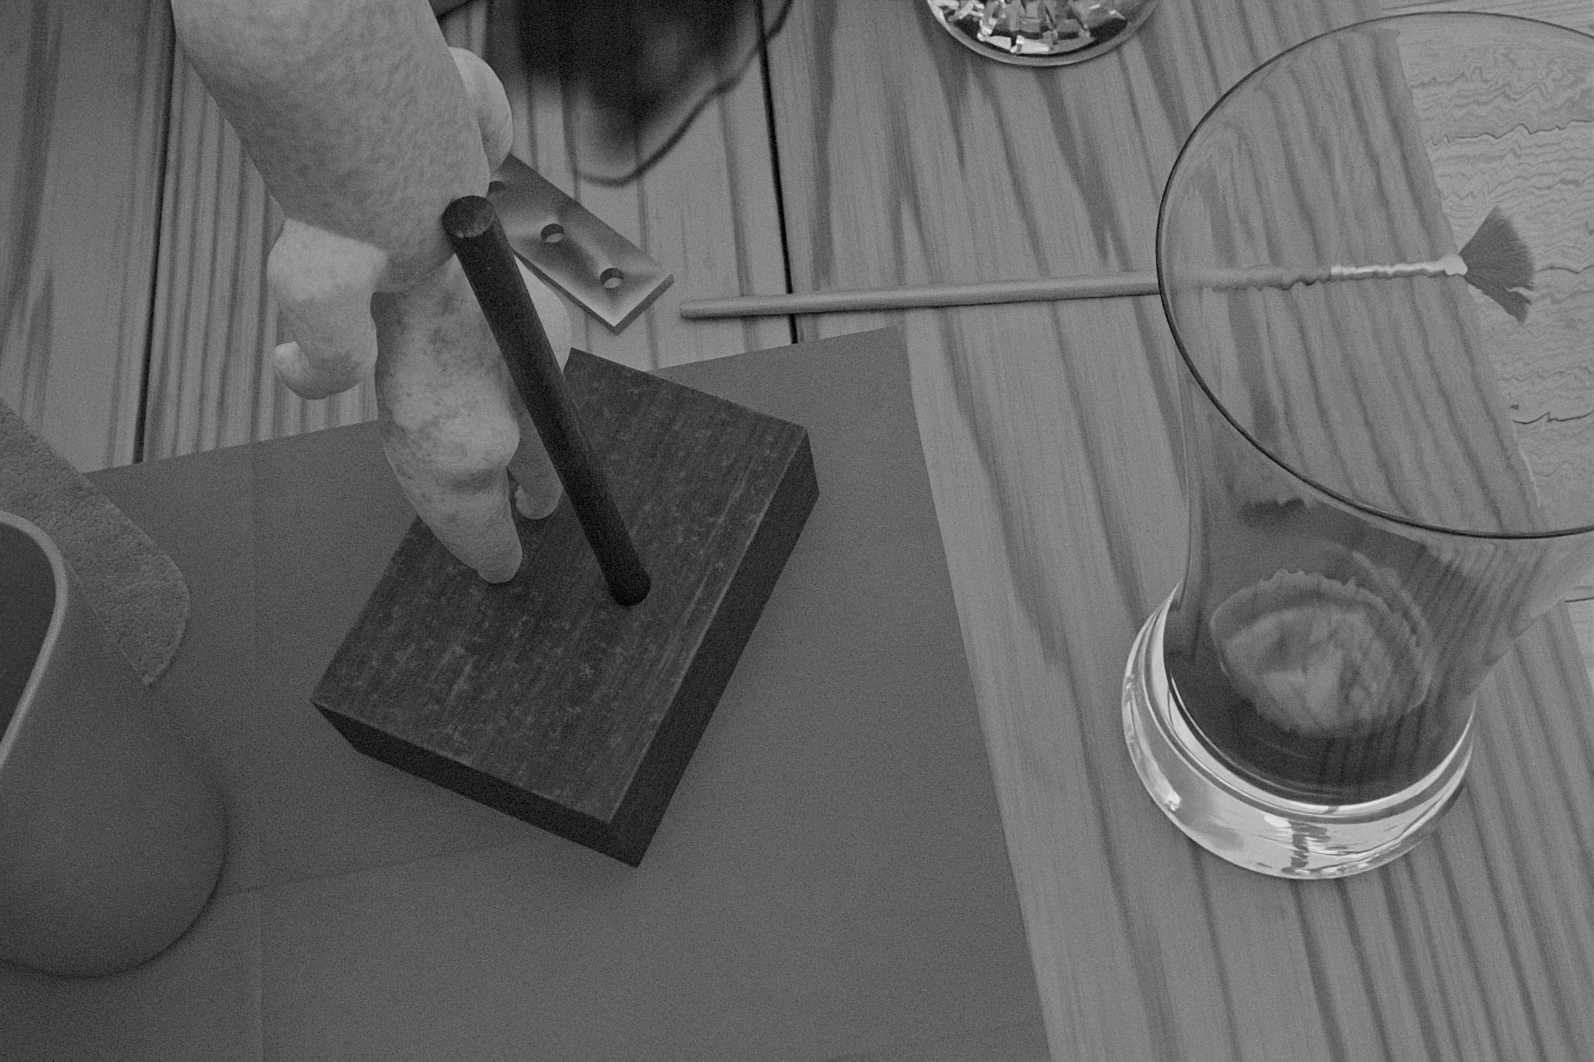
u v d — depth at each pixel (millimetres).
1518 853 353
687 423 375
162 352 431
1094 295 415
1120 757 368
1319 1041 341
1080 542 390
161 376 428
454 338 276
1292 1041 341
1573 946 344
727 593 359
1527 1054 337
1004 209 430
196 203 450
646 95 453
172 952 365
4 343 436
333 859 371
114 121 464
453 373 279
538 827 369
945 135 441
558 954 358
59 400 427
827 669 380
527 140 451
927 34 455
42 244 448
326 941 363
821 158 441
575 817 346
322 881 369
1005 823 364
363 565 400
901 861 361
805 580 390
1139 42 449
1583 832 354
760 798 369
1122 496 394
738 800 369
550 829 366
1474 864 353
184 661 393
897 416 406
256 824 375
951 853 361
